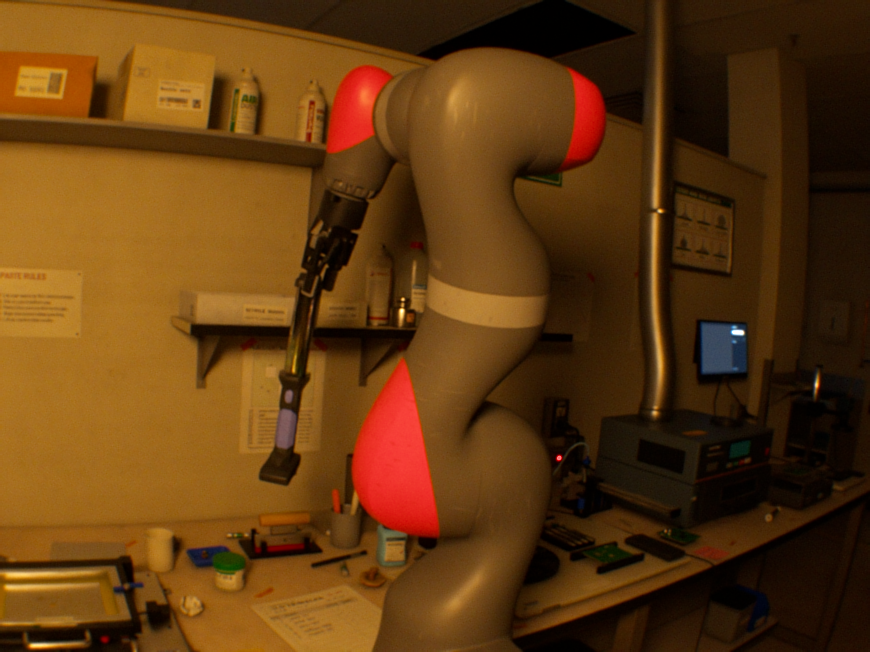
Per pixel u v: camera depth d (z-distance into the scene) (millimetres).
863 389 4558
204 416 1542
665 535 1610
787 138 2656
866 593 2971
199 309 1314
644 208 1952
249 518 1603
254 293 1549
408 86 783
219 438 1567
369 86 949
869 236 4530
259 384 1608
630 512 1840
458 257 672
